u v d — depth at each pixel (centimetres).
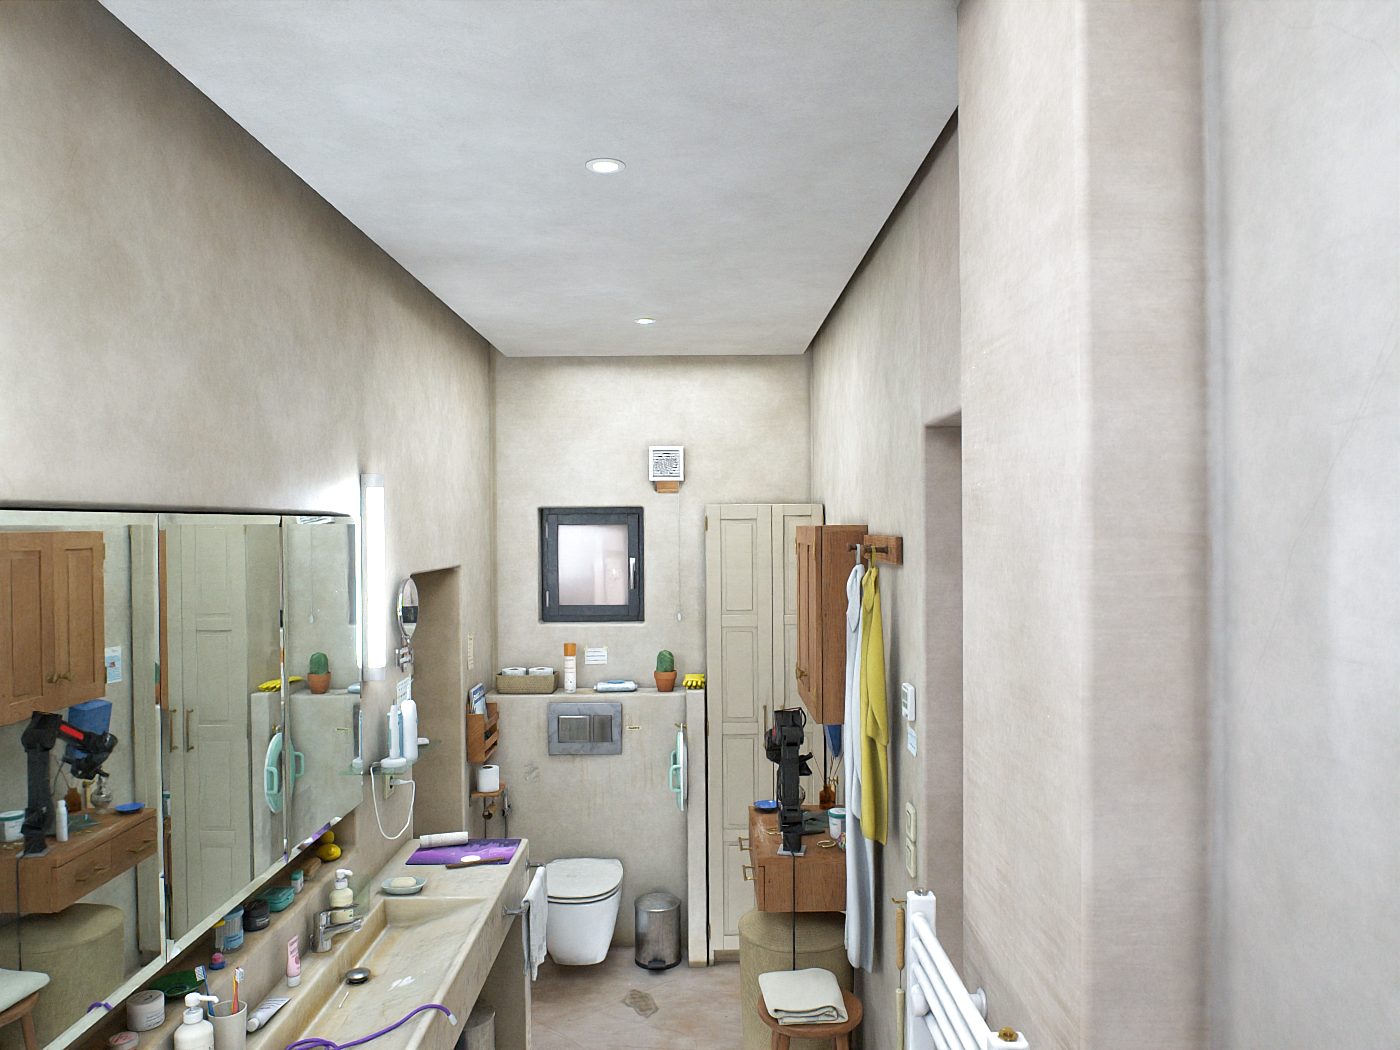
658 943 421.5
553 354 452.1
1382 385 77.1
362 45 158.4
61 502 149.3
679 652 464.6
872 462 307.0
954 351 207.9
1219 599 101.9
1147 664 102.5
